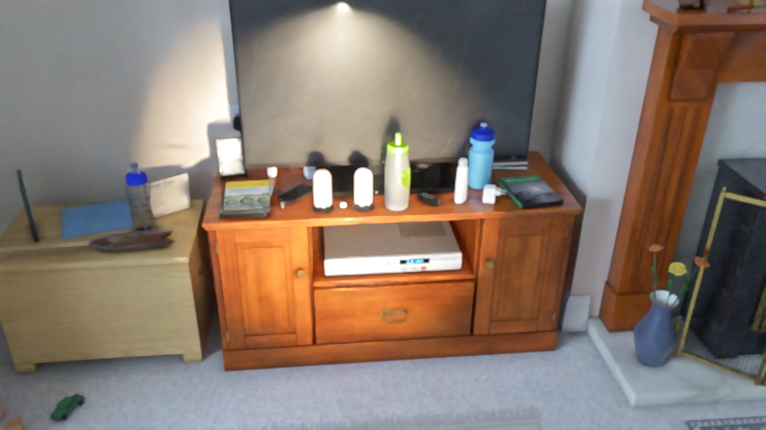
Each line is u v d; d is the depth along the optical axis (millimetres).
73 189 2382
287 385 2176
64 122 2267
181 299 2146
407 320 2210
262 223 1966
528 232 2102
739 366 2208
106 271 2070
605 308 2365
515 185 2158
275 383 2183
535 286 2198
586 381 2208
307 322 2169
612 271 2315
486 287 2178
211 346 2340
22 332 2141
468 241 2237
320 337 2205
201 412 2071
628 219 2180
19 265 2008
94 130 2291
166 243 2094
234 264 2039
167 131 2318
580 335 2414
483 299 2200
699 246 2293
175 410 2077
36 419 2043
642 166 2074
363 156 2150
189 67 2225
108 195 2405
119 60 2191
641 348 2169
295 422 2038
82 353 2202
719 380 2149
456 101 2096
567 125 2342
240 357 2206
